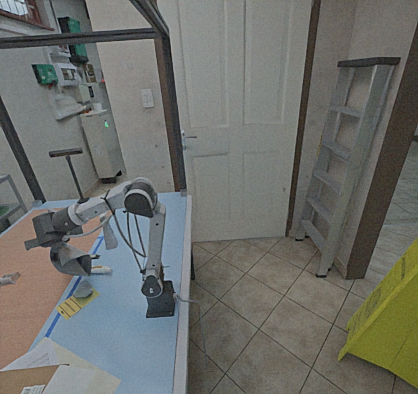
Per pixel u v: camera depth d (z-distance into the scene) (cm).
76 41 109.5
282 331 142.0
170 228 115.7
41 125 246.0
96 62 388.1
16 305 80.1
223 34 148.3
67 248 80.0
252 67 156.7
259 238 222.6
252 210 208.9
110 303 78.6
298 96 165.4
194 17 143.4
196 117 170.6
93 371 60.2
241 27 145.9
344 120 163.2
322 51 153.4
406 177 320.8
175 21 143.6
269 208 208.4
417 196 274.0
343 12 144.1
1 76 200.5
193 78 158.8
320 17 145.0
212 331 144.7
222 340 139.4
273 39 149.7
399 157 129.6
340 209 150.6
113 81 158.3
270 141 179.9
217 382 120.6
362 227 151.2
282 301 160.5
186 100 165.0
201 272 188.9
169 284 73.3
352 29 148.3
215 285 176.3
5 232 121.8
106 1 138.6
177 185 194.6
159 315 73.0
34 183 141.8
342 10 143.6
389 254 193.6
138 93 162.1
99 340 67.5
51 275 91.8
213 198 202.2
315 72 159.0
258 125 174.1
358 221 155.3
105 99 414.4
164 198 145.2
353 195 147.7
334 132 165.9
